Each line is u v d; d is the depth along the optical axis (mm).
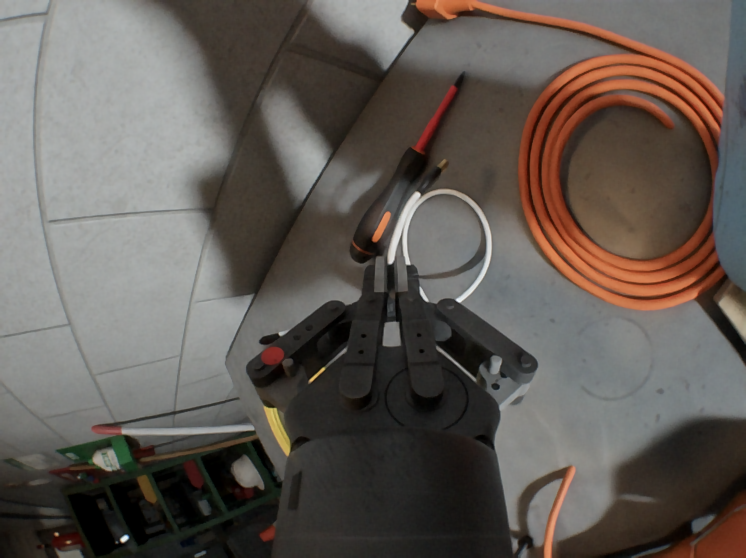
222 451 2365
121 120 196
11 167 139
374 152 322
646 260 170
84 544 845
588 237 201
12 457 430
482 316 266
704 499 127
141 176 253
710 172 132
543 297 229
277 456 592
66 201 209
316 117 324
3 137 116
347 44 263
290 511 73
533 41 198
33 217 189
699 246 146
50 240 222
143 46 160
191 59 195
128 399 613
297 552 61
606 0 148
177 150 259
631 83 153
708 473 130
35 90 117
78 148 184
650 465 169
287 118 305
